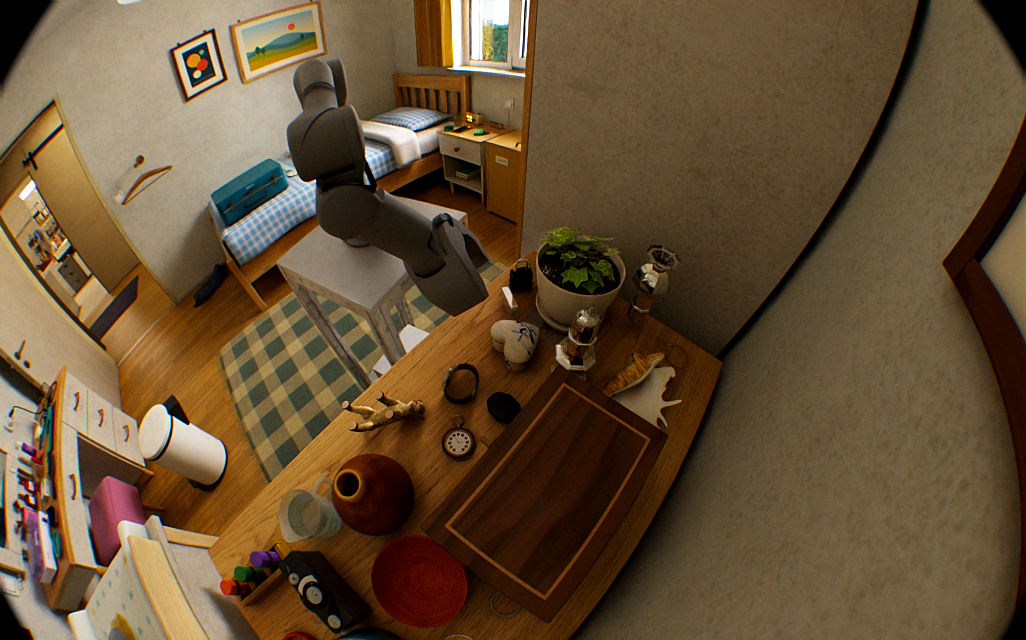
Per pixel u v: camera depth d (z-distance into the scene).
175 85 0.816
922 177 0.106
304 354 1.486
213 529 0.888
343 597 0.271
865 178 0.227
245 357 1.444
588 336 0.411
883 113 0.169
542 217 0.716
